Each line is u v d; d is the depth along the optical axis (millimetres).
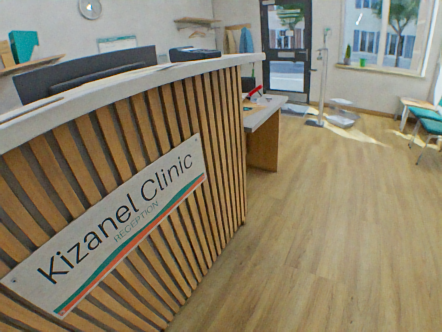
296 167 1938
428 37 2089
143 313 596
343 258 1057
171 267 704
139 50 668
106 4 1841
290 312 846
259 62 3762
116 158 430
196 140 675
